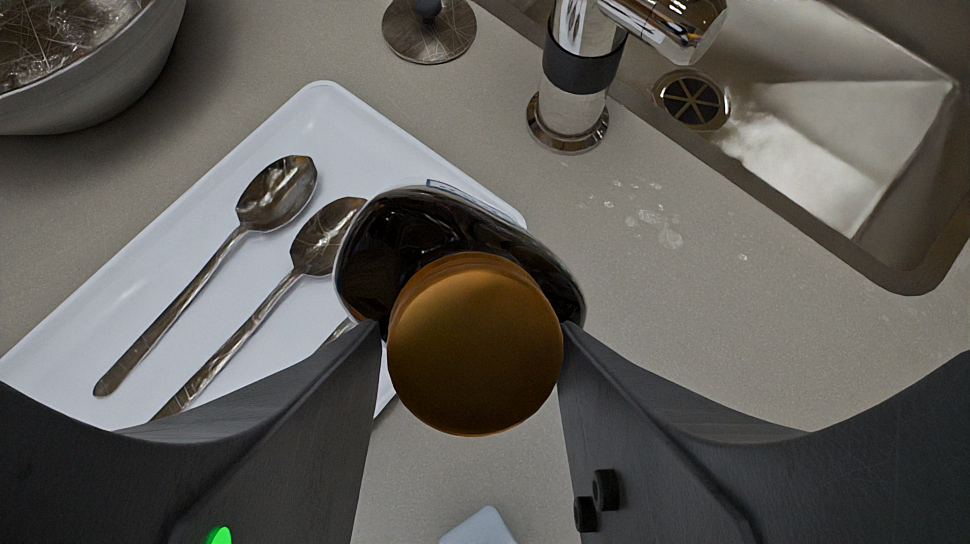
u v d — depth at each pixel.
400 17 0.477
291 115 0.434
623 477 0.089
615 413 0.092
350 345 0.114
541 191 0.432
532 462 0.364
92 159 0.431
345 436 0.109
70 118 0.385
